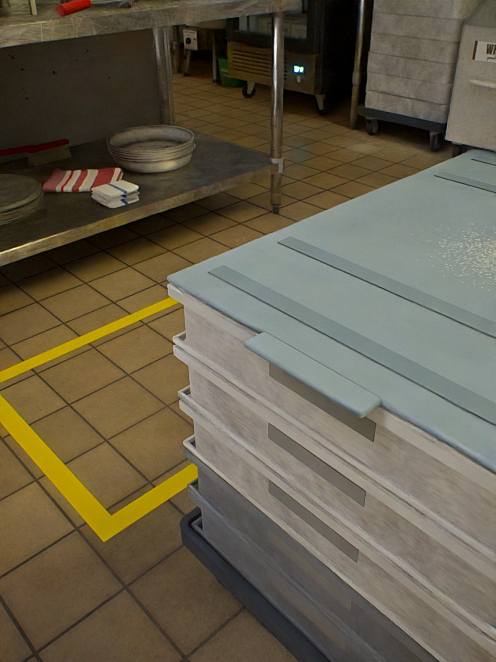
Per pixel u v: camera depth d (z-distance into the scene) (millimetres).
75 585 991
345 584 649
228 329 626
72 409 1355
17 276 1881
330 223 791
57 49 2196
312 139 3045
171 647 903
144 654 895
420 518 516
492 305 616
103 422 1318
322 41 3152
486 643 516
